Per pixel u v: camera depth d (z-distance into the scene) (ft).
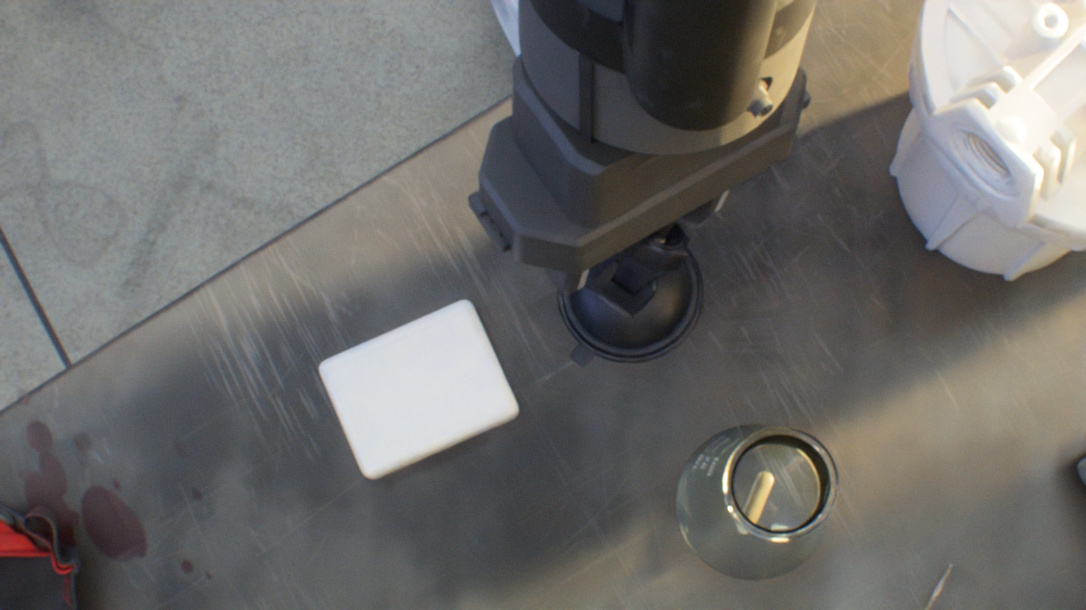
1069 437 2.076
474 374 2.061
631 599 2.045
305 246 2.151
